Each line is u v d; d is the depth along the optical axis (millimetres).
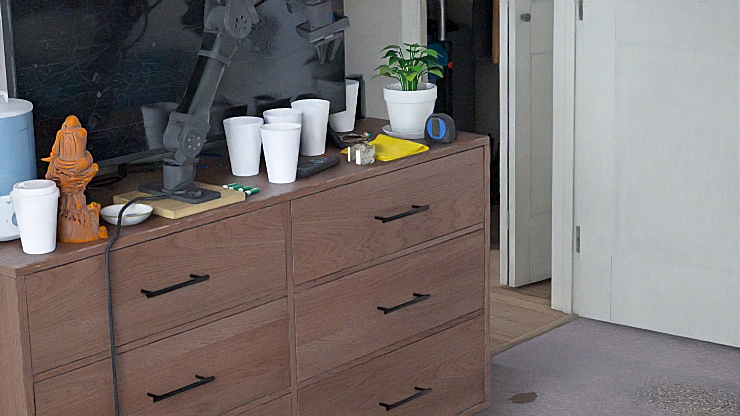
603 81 4828
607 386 4509
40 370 2893
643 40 4717
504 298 5318
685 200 4754
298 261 3372
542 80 5293
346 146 3709
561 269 5139
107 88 3263
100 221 3109
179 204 3154
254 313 3295
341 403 3552
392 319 3643
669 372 4607
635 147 4815
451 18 7174
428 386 3786
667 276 4845
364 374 3597
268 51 3597
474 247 3838
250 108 3582
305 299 3407
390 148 3667
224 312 3229
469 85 7022
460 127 7020
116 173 3509
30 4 3086
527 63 5223
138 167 3477
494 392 4484
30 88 3118
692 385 4502
